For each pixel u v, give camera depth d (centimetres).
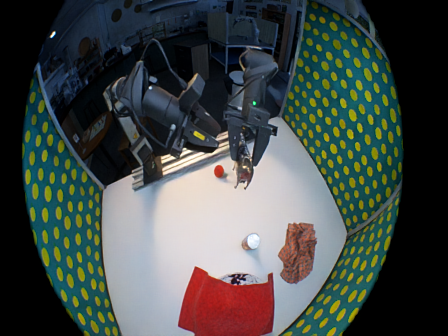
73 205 28.8
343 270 20.1
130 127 44.9
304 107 68.6
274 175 66.1
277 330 21.6
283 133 84.1
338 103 40.7
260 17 349.5
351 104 30.8
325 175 60.9
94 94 177.9
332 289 18.3
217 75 305.6
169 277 40.2
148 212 56.1
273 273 39.4
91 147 82.5
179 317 29.6
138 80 19.3
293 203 56.2
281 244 46.1
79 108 163.6
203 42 213.7
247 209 57.0
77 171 37.5
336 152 49.0
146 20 336.6
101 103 202.9
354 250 20.7
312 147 69.9
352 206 35.9
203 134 25.9
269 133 27.6
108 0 158.9
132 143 47.4
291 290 32.4
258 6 325.3
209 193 62.2
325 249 38.0
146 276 38.8
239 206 58.1
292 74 67.2
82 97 156.9
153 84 22.1
